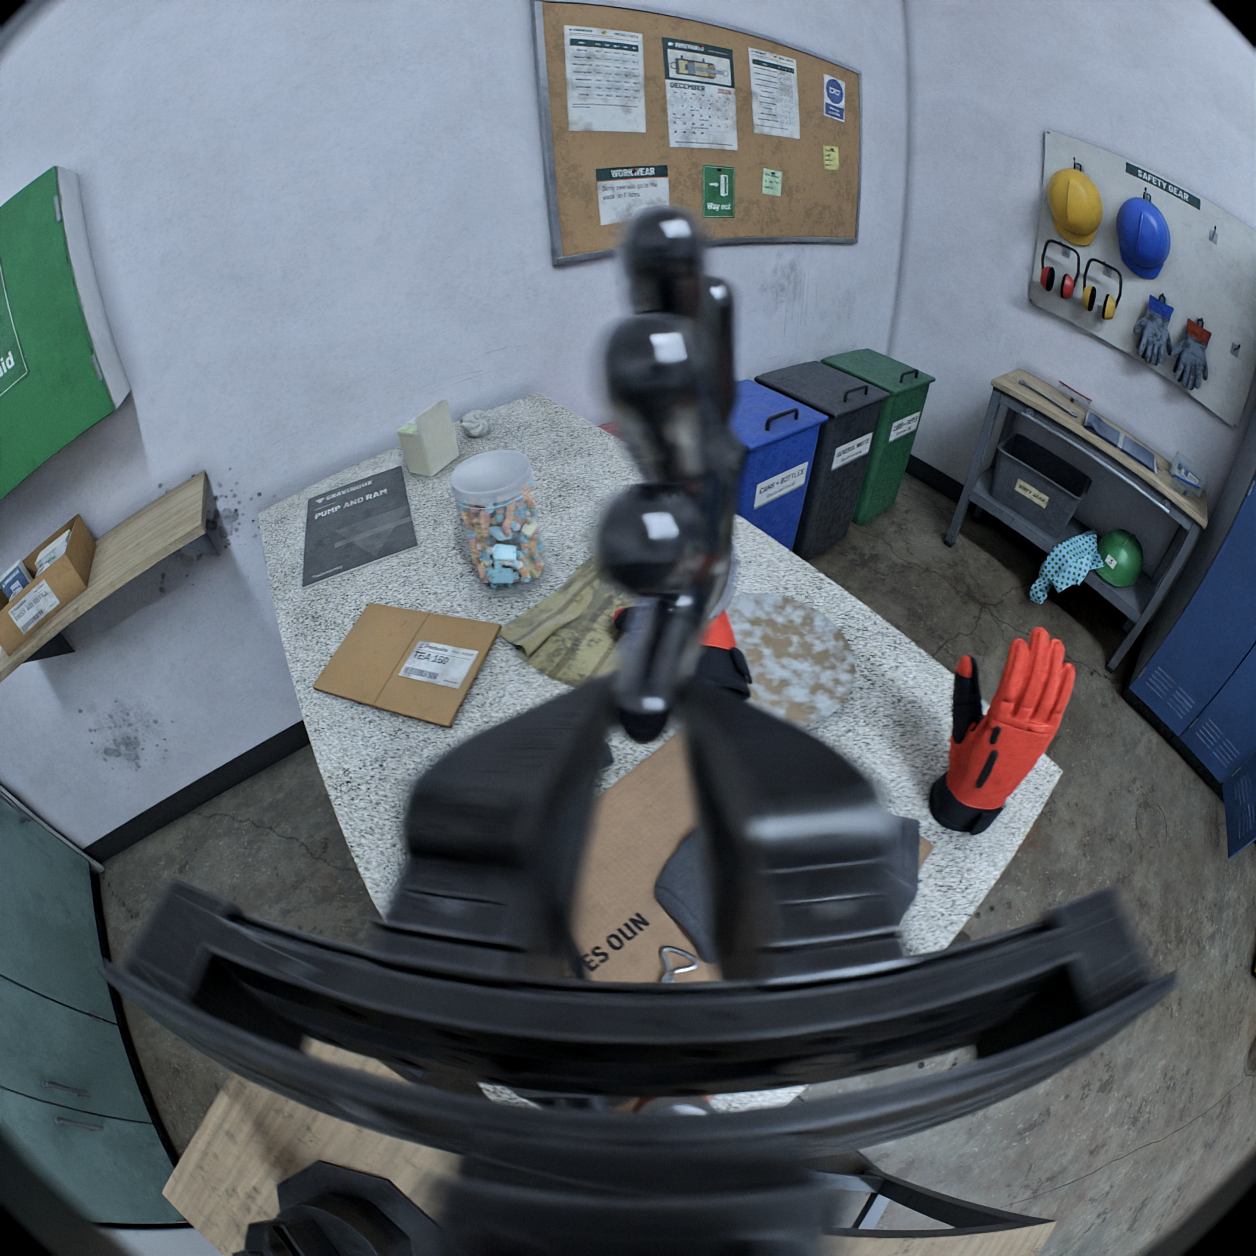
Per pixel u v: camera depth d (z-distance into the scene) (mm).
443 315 1017
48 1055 330
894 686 618
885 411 1641
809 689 615
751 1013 50
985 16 602
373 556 837
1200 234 560
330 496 984
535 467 994
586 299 1187
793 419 1391
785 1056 52
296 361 883
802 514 1760
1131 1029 606
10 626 525
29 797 813
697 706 112
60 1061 355
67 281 377
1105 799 1116
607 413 85
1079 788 1164
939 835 480
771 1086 62
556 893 97
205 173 514
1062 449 1551
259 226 660
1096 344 1209
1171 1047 483
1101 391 1285
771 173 1174
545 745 90
